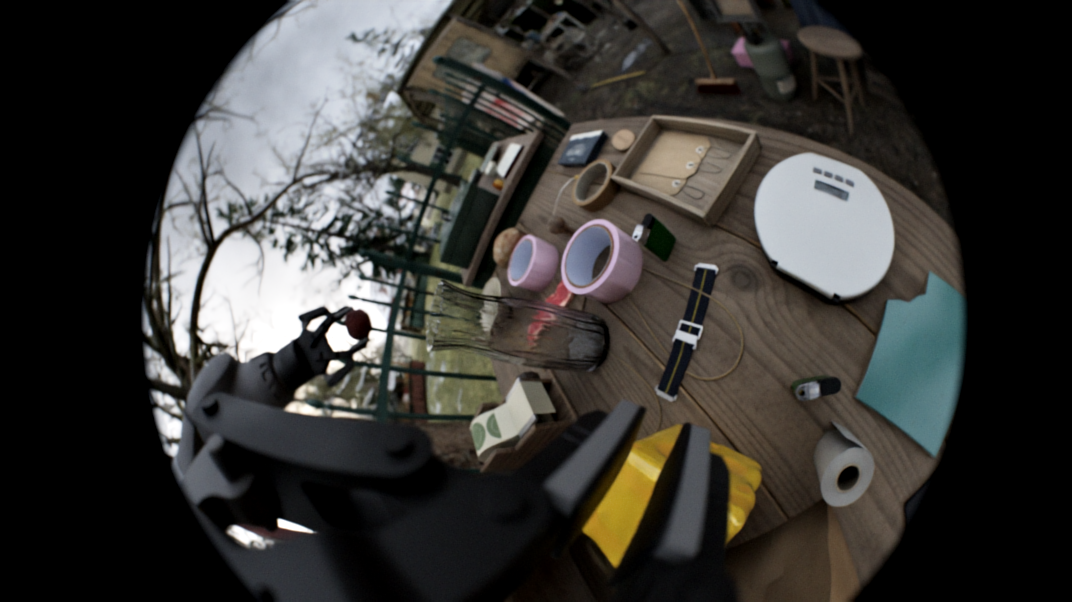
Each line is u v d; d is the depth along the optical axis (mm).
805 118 463
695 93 1011
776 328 145
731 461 132
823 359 107
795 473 99
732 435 156
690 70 1020
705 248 210
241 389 128
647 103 1371
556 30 3306
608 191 319
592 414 56
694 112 1032
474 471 557
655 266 258
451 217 660
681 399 205
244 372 141
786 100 511
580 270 327
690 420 192
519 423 286
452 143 940
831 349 102
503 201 586
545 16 2809
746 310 170
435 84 2722
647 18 1408
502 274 611
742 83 714
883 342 58
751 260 170
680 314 224
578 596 185
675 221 243
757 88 642
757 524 105
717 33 725
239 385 126
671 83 1175
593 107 1990
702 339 201
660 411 218
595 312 323
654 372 236
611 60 1897
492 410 320
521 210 649
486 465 281
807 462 94
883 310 61
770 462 121
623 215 311
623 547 113
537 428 262
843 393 86
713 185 201
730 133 168
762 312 158
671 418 208
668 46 1173
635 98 1487
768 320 152
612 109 1720
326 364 265
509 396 318
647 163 278
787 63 305
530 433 265
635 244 273
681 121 214
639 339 266
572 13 2927
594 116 1939
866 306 77
